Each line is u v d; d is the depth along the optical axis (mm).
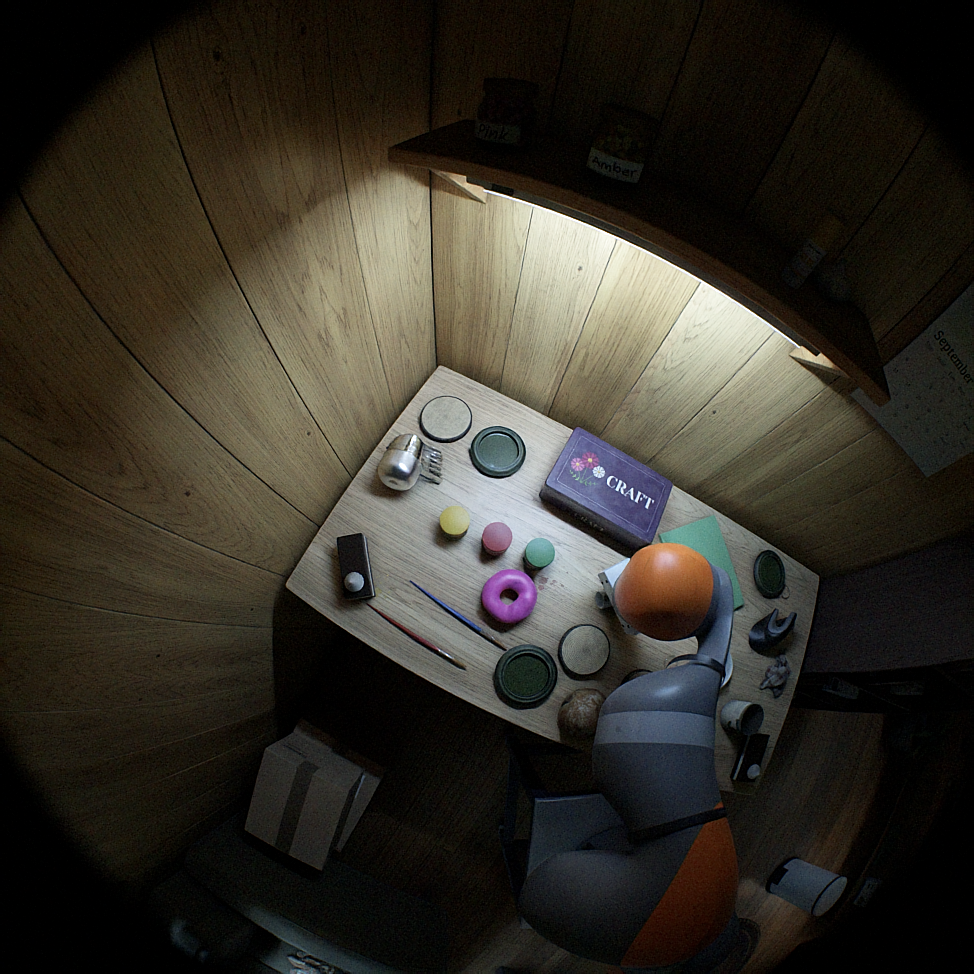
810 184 233
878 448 434
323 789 694
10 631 116
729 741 603
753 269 272
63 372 153
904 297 243
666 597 383
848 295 263
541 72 271
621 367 662
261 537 569
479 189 443
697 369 569
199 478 379
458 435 802
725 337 487
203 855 440
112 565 268
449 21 223
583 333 639
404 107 325
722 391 574
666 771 247
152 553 331
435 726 1190
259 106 178
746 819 1036
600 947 128
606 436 863
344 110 260
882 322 293
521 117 266
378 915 580
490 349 803
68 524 197
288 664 895
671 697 302
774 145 223
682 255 282
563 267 538
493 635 669
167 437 305
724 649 364
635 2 143
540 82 284
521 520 761
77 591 217
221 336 320
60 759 146
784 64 129
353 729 1063
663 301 499
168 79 83
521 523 759
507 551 734
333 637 1198
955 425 279
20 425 122
